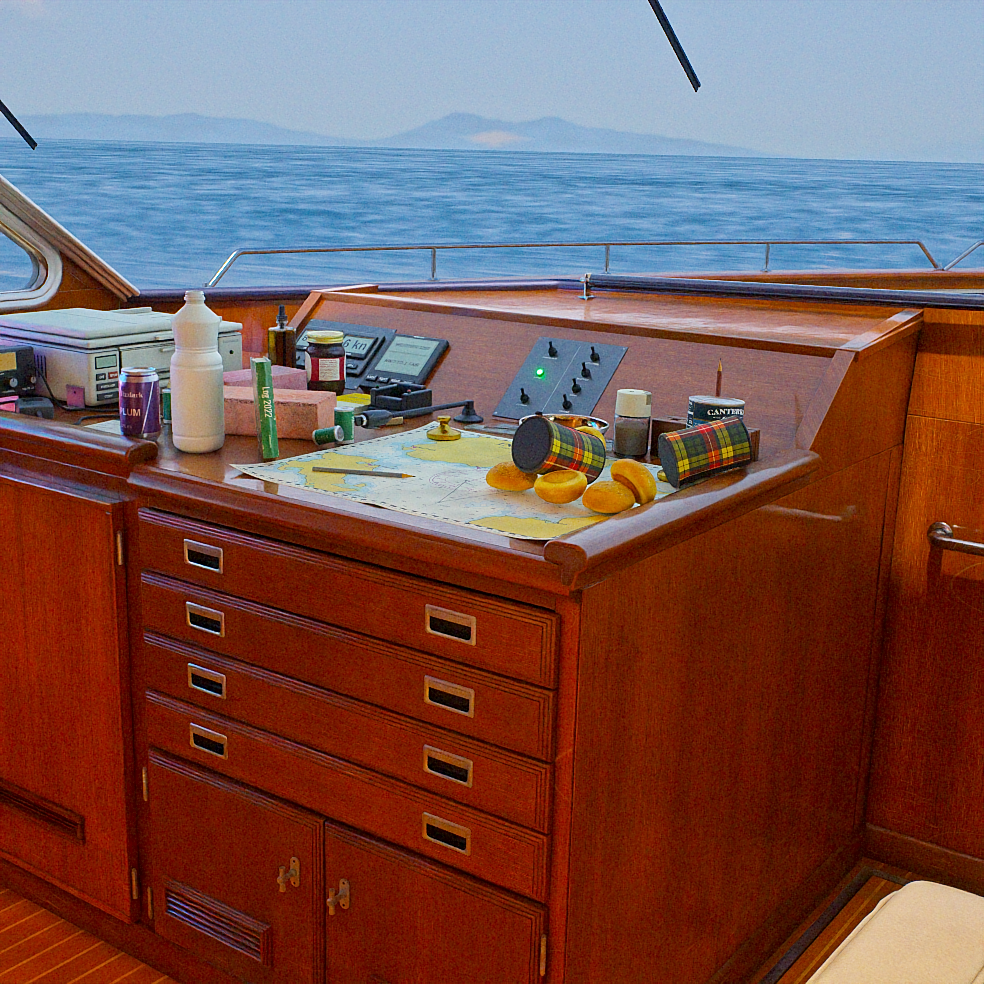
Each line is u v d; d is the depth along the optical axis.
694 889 2.109
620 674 1.787
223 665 2.055
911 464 2.566
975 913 0.755
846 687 2.540
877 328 2.426
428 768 1.838
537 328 2.654
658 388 2.428
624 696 1.807
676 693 1.938
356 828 1.978
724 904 2.222
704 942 2.179
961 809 2.636
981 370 2.474
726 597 2.024
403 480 2.047
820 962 2.398
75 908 2.439
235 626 2.019
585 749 1.736
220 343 2.745
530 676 1.707
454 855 1.841
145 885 2.315
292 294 3.193
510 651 1.716
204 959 2.232
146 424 2.237
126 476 2.134
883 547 2.570
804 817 2.469
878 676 2.677
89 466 2.185
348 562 1.871
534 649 1.693
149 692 2.185
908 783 2.691
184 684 2.116
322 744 1.955
